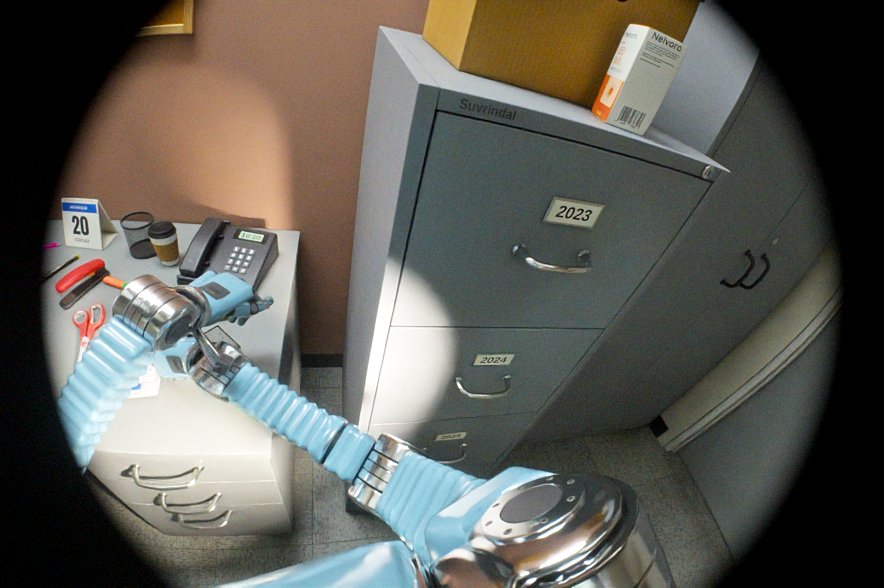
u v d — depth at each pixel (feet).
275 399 1.477
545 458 4.930
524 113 1.158
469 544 0.510
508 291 1.766
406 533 0.883
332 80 2.671
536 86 1.503
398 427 2.557
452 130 1.153
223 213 3.233
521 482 0.703
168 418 1.888
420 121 1.112
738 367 4.427
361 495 1.265
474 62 1.398
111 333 1.067
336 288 4.177
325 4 2.292
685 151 1.484
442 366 2.116
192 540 3.153
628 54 1.243
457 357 2.082
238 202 3.195
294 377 3.849
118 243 2.766
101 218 2.667
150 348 1.137
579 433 5.139
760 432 4.219
